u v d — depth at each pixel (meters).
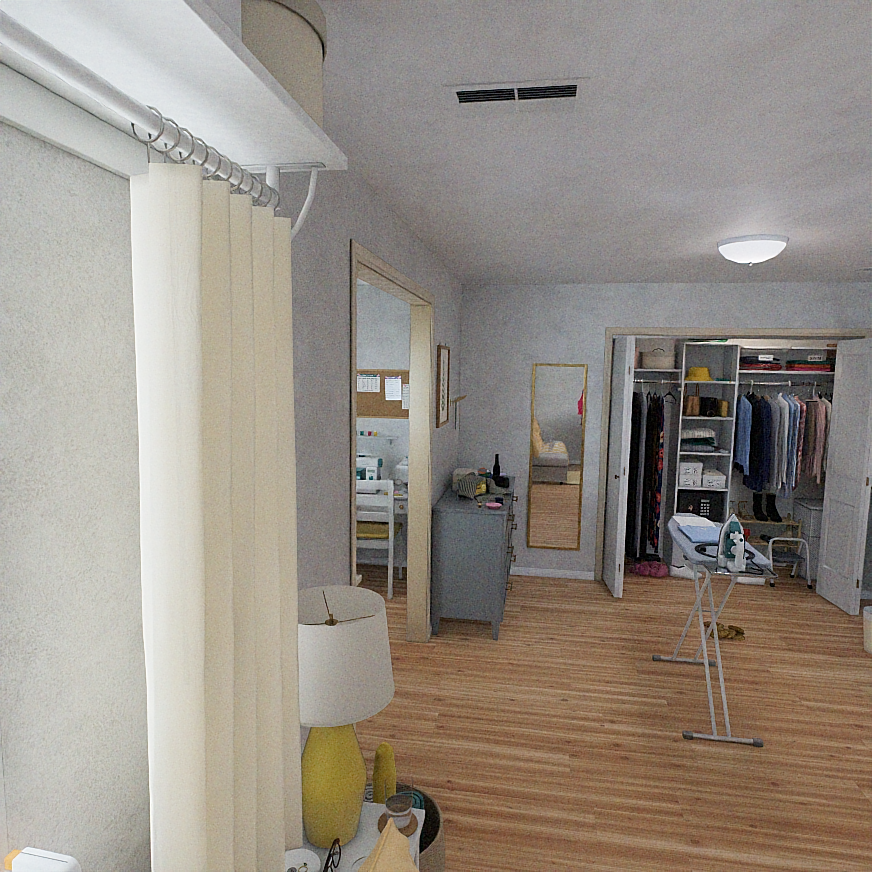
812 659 3.815
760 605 4.684
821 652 3.912
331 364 1.986
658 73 1.430
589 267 4.163
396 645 3.913
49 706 0.866
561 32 1.263
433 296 3.711
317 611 1.585
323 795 1.420
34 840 0.847
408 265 3.066
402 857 1.045
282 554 1.088
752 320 4.770
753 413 5.112
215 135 0.959
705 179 2.214
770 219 2.778
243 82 0.777
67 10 0.624
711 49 1.320
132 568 1.035
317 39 0.950
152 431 0.788
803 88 1.494
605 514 5.139
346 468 2.180
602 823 2.407
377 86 1.520
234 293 0.906
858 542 4.438
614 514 4.828
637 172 2.148
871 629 3.881
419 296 3.334
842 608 4.588
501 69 1.423
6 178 0.768
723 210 2.636
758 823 2.420
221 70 0.746
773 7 1.164
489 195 2.465
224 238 0.835
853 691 3.438
